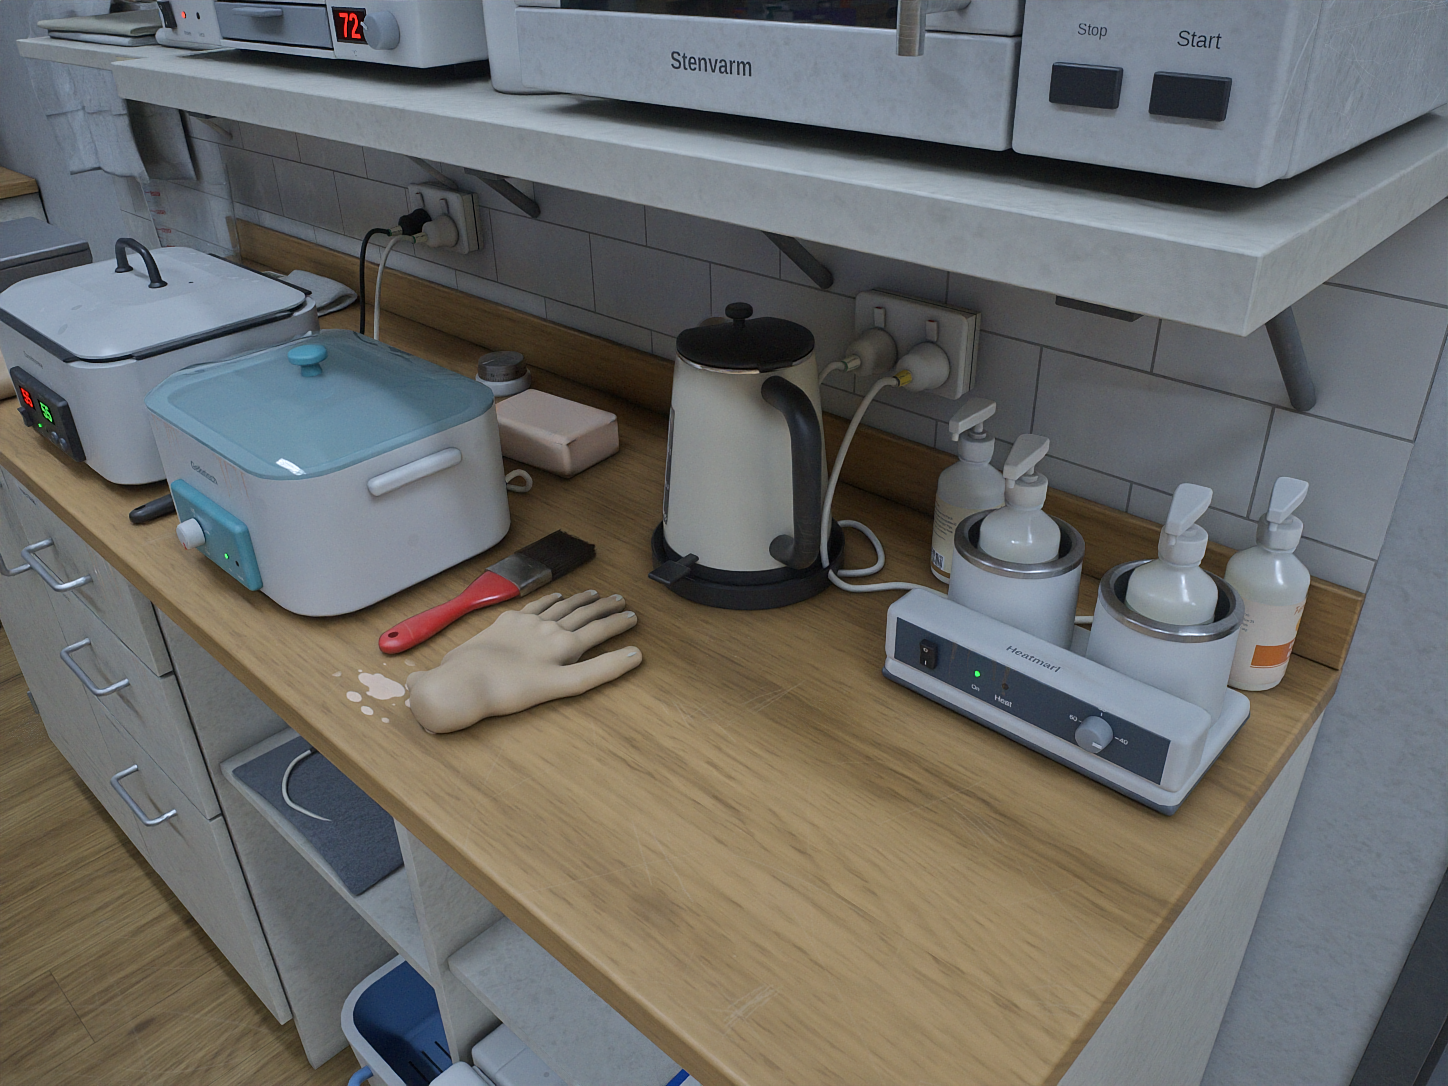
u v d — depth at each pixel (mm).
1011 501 814
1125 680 753
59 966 1733
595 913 684
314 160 1711
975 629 810
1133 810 750
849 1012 618
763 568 967
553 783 786
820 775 788
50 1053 1596
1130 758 735
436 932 952
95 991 1691
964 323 972
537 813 761
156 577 1041
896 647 849
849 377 1128
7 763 2159
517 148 667
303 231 1824
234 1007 1665
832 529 1055
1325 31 414
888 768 793
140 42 1481
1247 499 885
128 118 1907
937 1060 591
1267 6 394
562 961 684
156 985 1701
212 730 1270
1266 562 816
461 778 793
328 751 848
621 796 774
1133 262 431
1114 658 764
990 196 477
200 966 1732
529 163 664
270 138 1783
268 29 913
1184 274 419
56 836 1984
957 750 807
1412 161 532
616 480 1194
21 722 2270
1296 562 817
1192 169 434
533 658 864
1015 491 807
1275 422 846
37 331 1195
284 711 889
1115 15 432
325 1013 1551
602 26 626
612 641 936
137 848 1810
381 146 769
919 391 1073
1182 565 741
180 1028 1633
